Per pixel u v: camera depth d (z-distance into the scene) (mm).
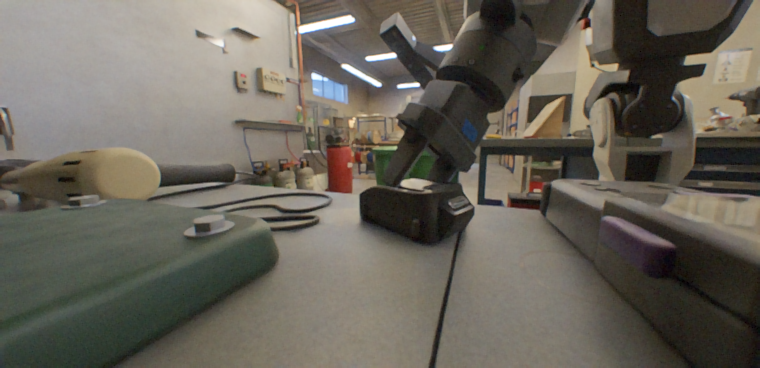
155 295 102
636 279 118
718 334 80
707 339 83
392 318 115
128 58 1460
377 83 8093
